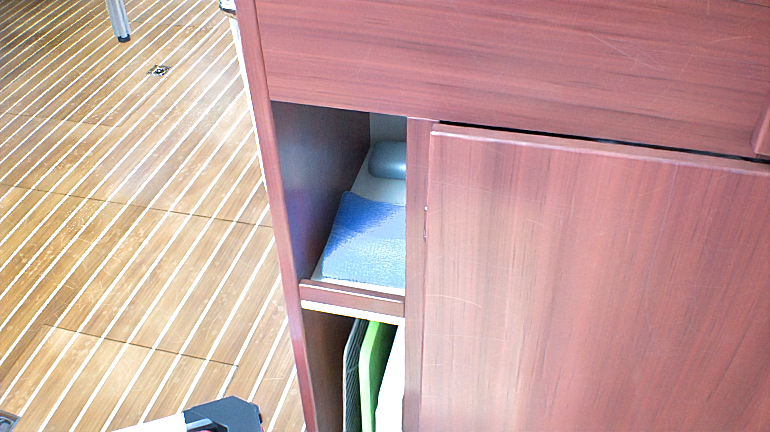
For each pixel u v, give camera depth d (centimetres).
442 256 50.8
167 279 134.5
